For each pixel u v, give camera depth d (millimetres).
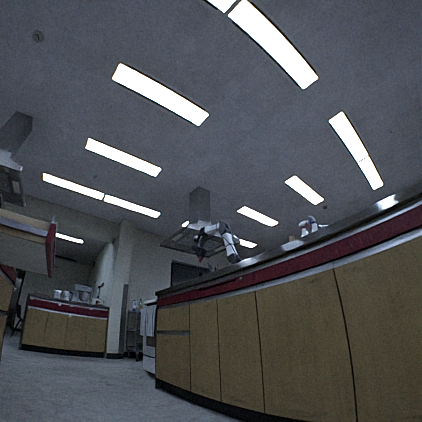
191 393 1222
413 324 475
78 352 2709
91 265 6897
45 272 877
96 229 4006
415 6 944
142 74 1776
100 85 1810
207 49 1604
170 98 2055
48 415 673
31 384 1027
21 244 570
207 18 1351
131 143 2556
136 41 1477
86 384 1353
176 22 1367
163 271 4619
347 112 2156
